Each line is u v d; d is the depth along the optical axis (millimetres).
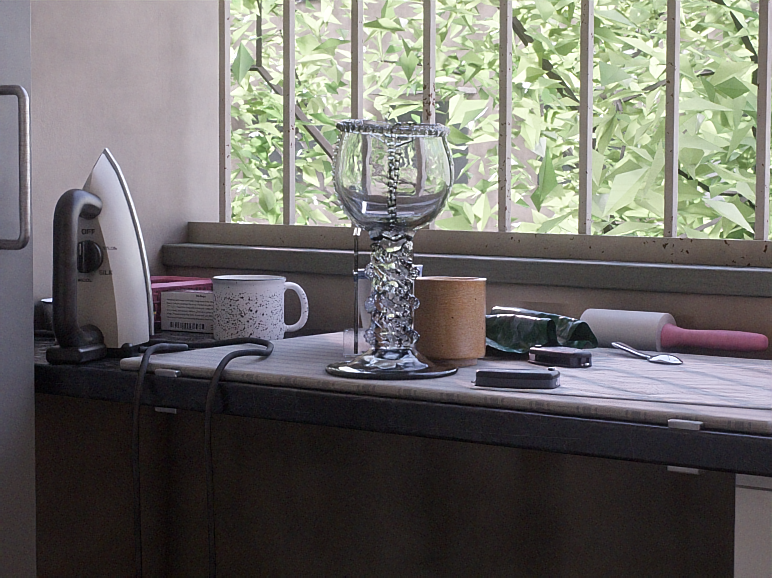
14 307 1952
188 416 2554
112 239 2050
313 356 1971
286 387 1805
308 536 2438
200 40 2598
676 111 2142
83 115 2423
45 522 2404
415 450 2325
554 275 2178
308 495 2434
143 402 1910
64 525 2431
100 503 2483
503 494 2250
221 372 1849
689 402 1605
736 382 1747
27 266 1964
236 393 1833
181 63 2569
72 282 1989
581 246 2216
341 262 2366
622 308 2137
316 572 2433
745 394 1660
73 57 2404
